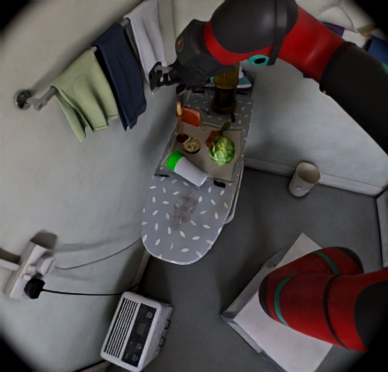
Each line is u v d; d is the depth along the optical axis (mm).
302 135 1484
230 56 321
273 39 271
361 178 1633
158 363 1224
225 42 297
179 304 1404
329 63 297
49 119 518
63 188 623
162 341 1290
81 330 859
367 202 1711
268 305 435
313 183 1550
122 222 1055
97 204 816
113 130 811
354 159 1501
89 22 551
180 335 1306
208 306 1390
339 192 1776
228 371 1185
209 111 1069
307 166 1676
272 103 1350
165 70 421
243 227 1663
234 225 1674
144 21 682
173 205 808
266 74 1201
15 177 458
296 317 315
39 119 488
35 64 436
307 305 288
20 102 421
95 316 965
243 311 763
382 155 1379
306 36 294
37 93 463
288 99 1290
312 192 1790
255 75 1228
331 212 1686
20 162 464
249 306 771
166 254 714
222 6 278
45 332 634
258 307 767
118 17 661
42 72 460
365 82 258
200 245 725
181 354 1247
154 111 1130
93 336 975
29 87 439
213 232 746
